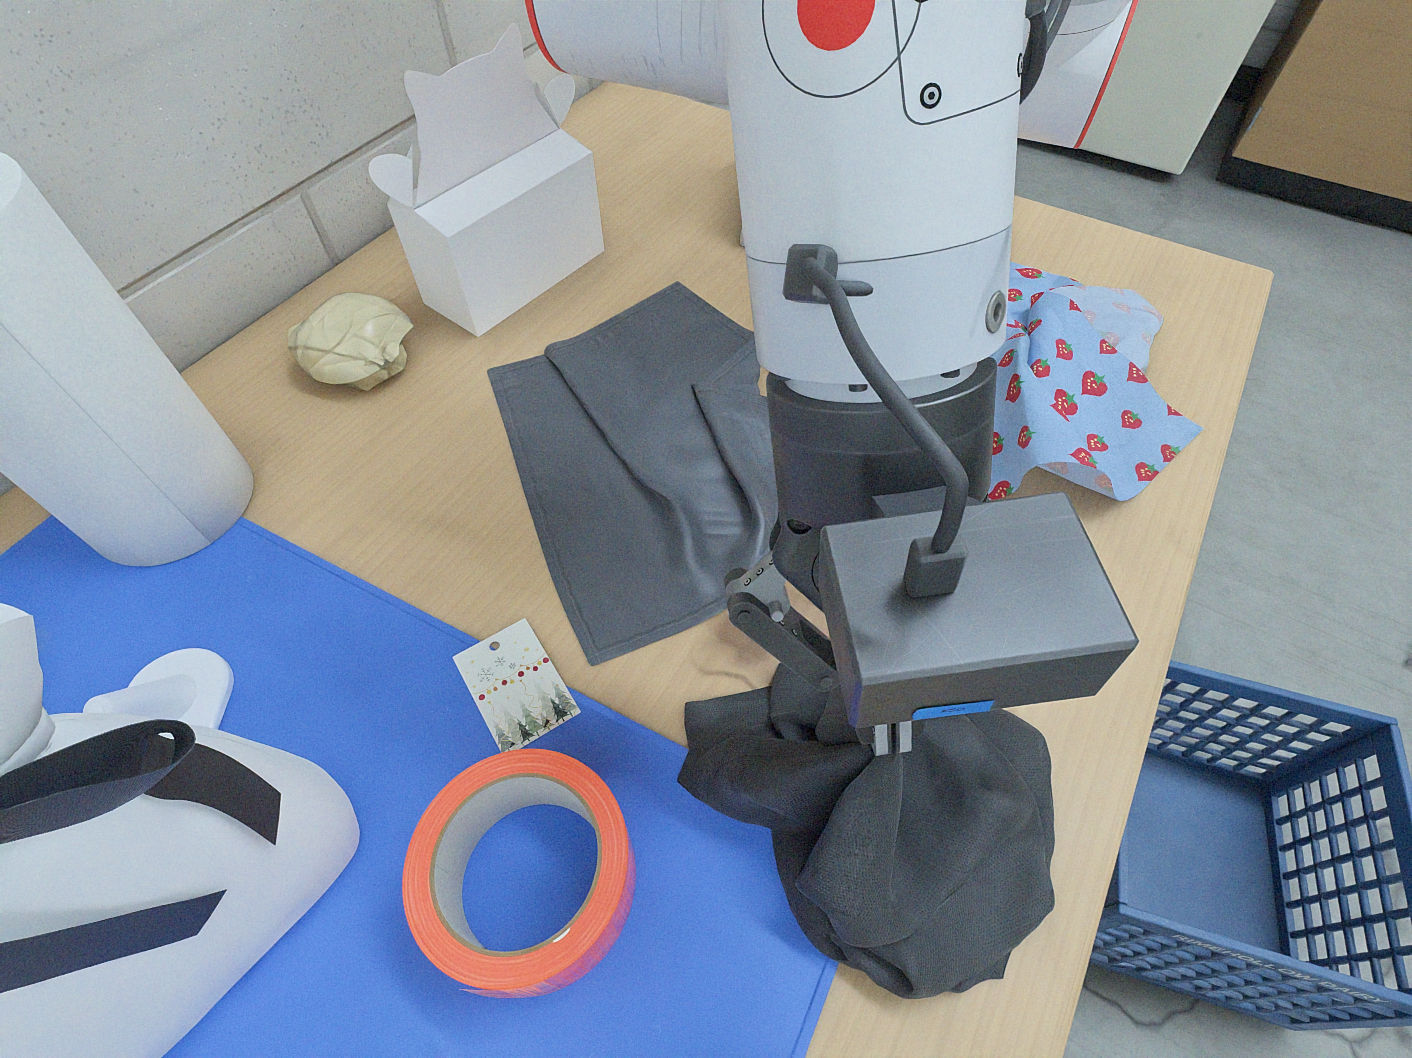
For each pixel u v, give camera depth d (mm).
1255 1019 973
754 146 200
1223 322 651
